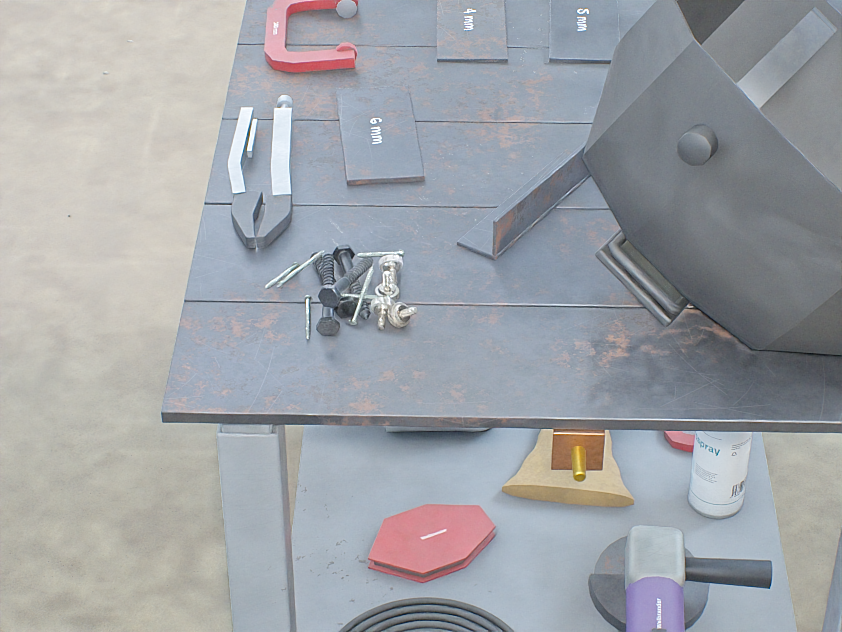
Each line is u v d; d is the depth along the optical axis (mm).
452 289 1574
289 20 1943
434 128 1776
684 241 1405
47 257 3057
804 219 1344
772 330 1414
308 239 1632
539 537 2209
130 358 2849
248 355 1504
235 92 1829
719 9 1533
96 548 2526
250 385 1475
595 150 1428
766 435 2706
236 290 1573
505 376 1483
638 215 1426
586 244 1625
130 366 2834
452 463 2312
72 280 3007
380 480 2288
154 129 3368
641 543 2057
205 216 1660
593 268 1597
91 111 3417
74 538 2541
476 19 1936
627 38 1387
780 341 1422
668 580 2028
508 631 2081
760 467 2305
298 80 1847
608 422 1444
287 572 1607
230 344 1516
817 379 1479
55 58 3571
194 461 2664
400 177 1699
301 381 1478
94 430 2717
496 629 2082
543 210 1650
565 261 1605
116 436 2707
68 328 2908
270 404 1456
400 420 1449
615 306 1557
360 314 1536
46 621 2420
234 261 1606
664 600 2012
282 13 1930
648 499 2260
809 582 2473
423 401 1459
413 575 2156
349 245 1597
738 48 1548
